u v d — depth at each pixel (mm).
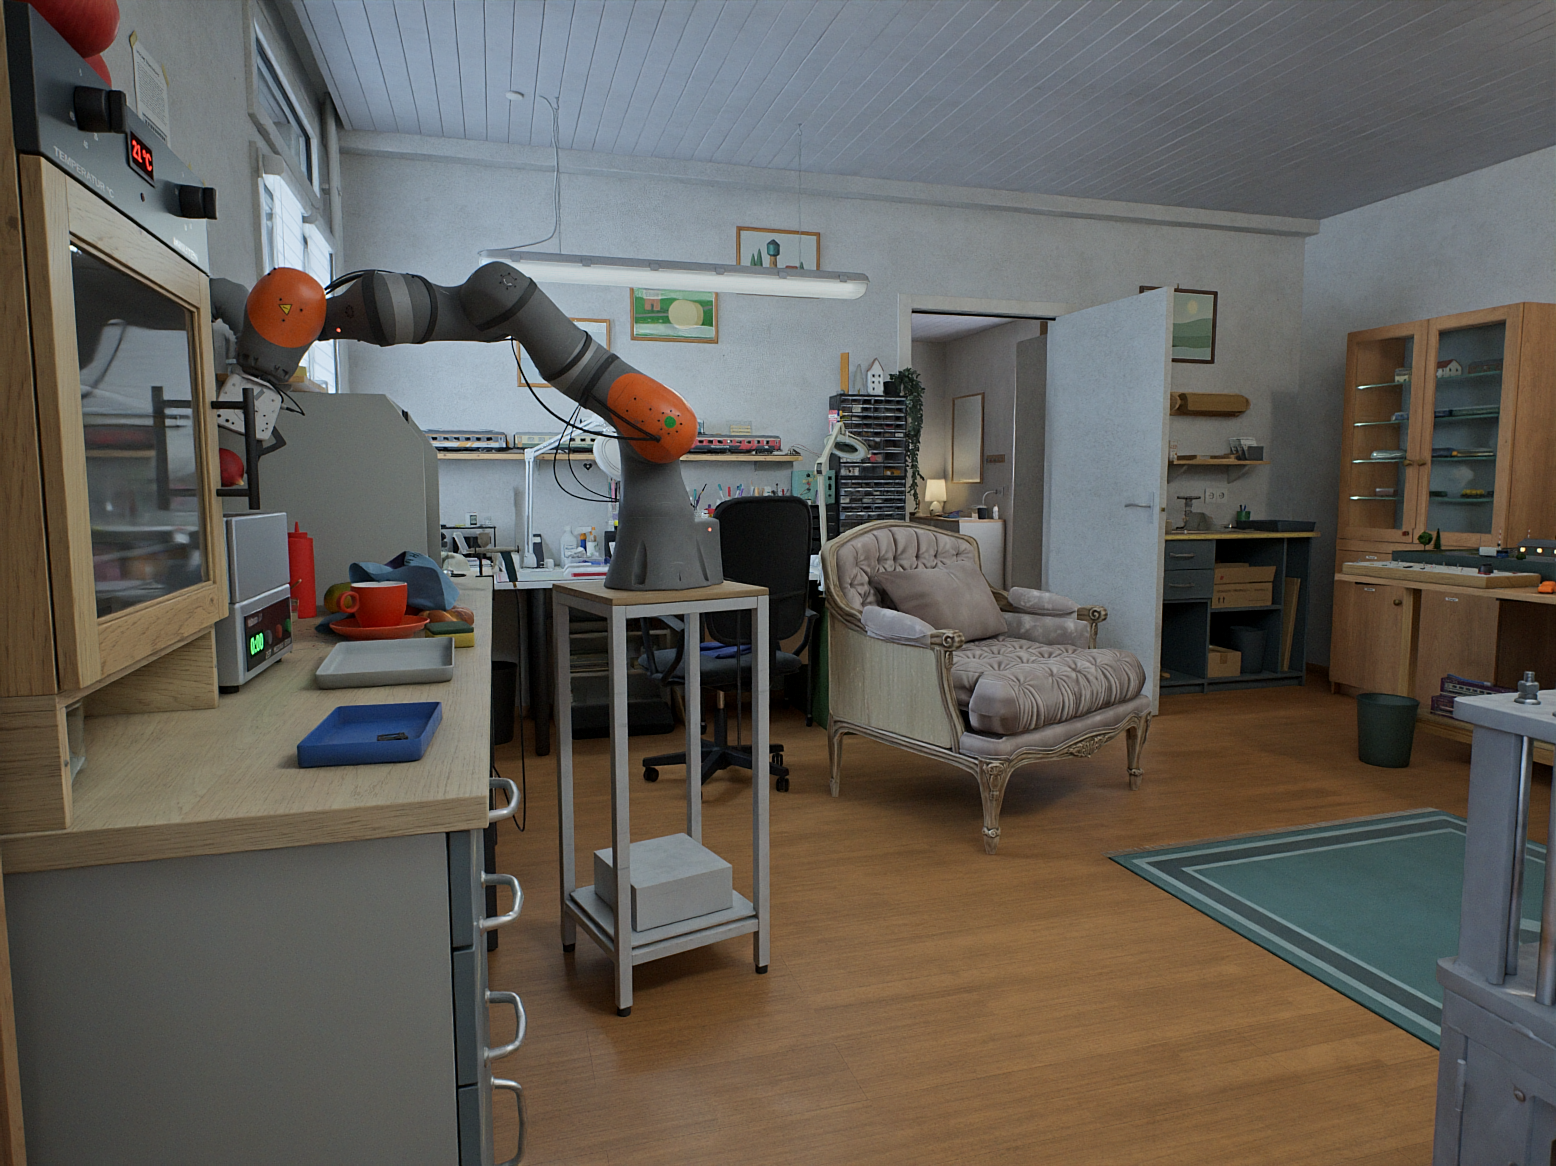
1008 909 2599
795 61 3541
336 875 813
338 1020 824
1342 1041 1983
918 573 3593
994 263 5243
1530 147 4458
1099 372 5025
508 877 1151
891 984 2211
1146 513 4718
